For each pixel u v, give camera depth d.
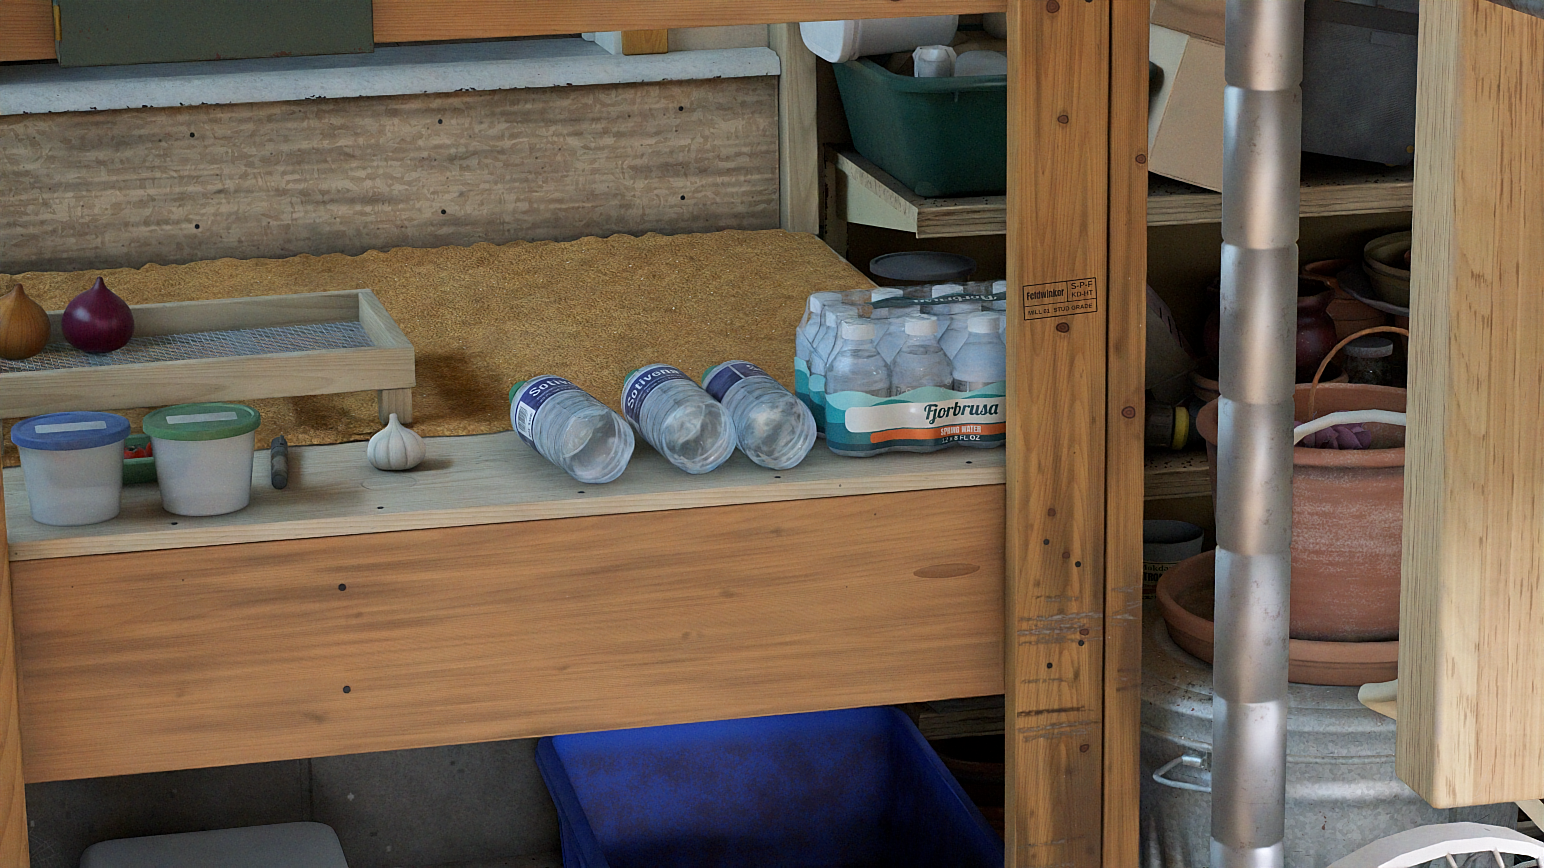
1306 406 3.834
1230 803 1.219
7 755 3.347
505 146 4.522
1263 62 1.153
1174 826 3.676
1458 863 3.654
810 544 3.521
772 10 3.382
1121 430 3.526
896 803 4.227
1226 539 1.199
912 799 4.157
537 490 3.483
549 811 4.831
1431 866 3.634
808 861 4.280
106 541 3.358
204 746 3.429
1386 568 3.628
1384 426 3.820
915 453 3.594
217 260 4.455
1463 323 1.269
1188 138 4.304
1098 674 3.582
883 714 4.259
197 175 4.442
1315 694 3.590
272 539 3.394
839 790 4.272
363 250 4.512
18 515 3.423
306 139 4.462
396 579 3.433
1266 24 1.150
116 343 3.784
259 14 3.185
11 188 4.394
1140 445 3.534
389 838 4.788
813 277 4.341
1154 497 4.415
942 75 4.269
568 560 3.468
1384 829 3.602
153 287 4.313
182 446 3.584
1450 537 1.288
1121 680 3.591
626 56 4.569
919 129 4.268
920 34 4.347
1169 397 4.549
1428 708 1.311
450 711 3.477
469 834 4.813
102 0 3.150
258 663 3.422
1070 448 3.516
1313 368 4.537
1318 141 4.374
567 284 4.296
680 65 4.537
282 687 3.433
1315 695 3.589
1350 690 3.596
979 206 4.272
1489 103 1.251
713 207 4.603
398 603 3.439
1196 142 4.307
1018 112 3.421
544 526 3.454
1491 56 1.246
